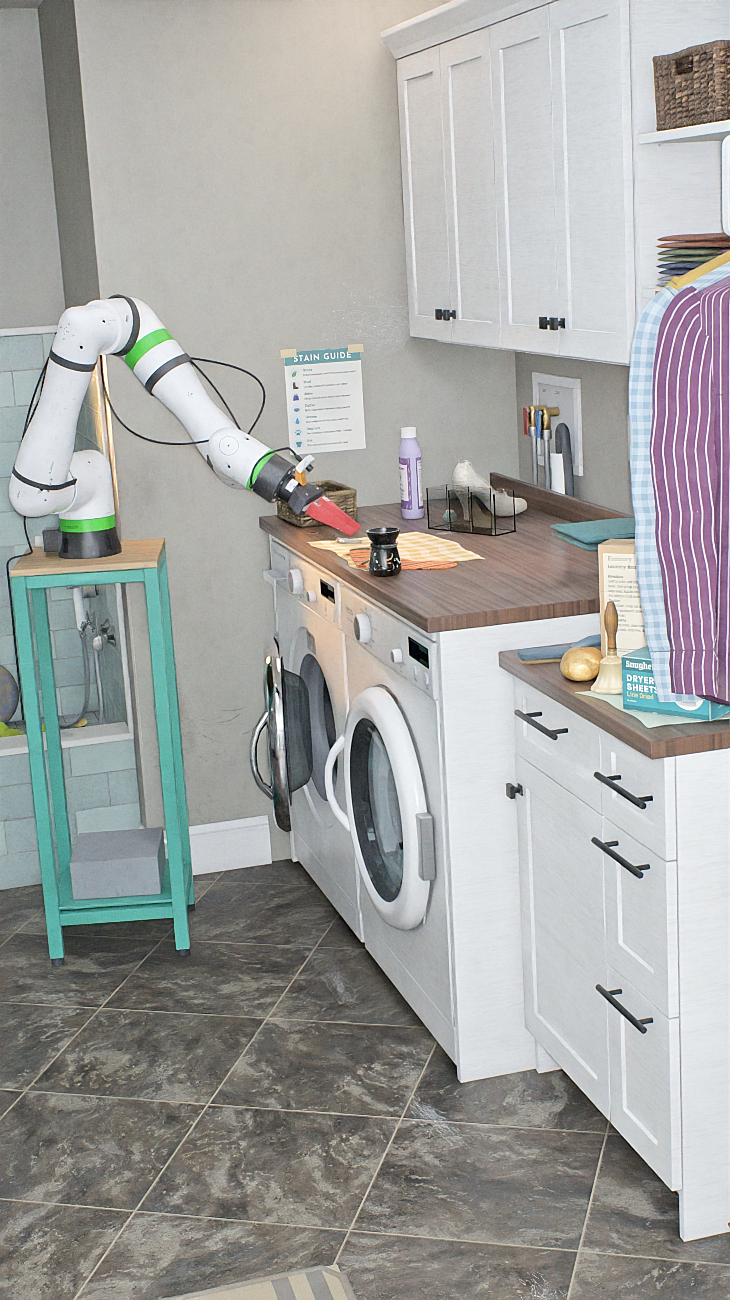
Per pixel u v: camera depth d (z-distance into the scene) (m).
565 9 3.537
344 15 4.618
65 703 5.587
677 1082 2.984
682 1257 3.008
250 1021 4.014
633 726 2.921
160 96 4.529
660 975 2.966
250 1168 3.377
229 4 4.531
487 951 3.622
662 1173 3.057
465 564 3.960
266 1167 3.377
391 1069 3.744
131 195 4.559
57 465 4.055
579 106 3.546
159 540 4.462
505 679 3.510
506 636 3.492
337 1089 3.670
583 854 3.264
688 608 2.653
